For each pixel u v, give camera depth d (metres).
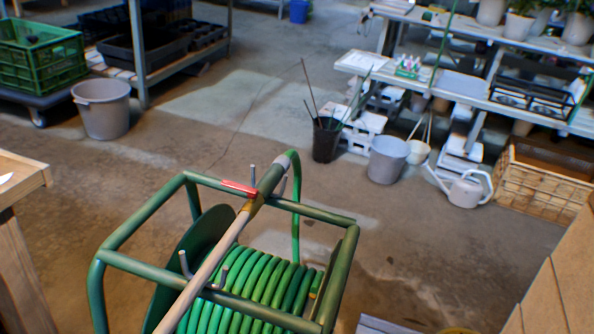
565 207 2.052
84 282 1.456
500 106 1.962
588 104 2.868
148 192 1.923
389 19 2.355
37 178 0.693
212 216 0.838
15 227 0.711
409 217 2.009
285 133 2.568
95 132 2.216
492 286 1.687
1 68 2.152
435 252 1.819
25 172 0.683
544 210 2.103
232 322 0.731
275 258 0.842
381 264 1.717
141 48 2.377
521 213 2.154
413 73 2.090
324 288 0.742
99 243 1.620
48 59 2.151
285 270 0.807
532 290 1.057
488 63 2.620
